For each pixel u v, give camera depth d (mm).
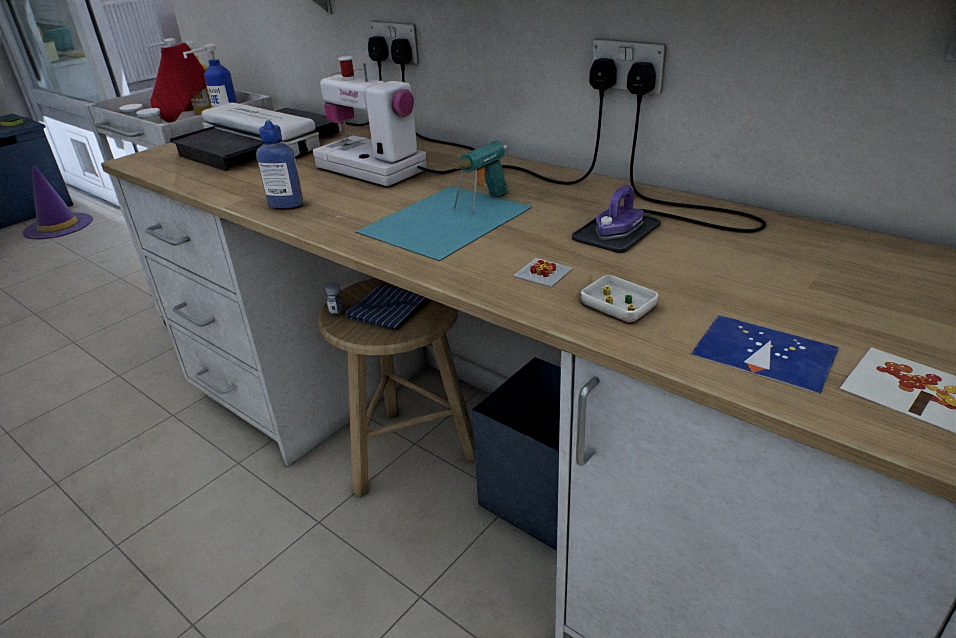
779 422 718
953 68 947
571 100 1362
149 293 2577
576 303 936
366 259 1085
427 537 1519
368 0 1591
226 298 1516
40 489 1709
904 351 803
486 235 1140
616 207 1087
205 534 1558
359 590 1410
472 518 1559
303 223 1223
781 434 723
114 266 2794
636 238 1083
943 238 1049
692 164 1258
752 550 845
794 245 1052
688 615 981
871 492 703
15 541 1569
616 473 943
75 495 1685
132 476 1733
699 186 1268
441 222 1191
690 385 773
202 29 2081
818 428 698
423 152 1398
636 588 1031
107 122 1890
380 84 1310
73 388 2074
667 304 921
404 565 1457
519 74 1413
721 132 1196
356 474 1604
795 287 943
